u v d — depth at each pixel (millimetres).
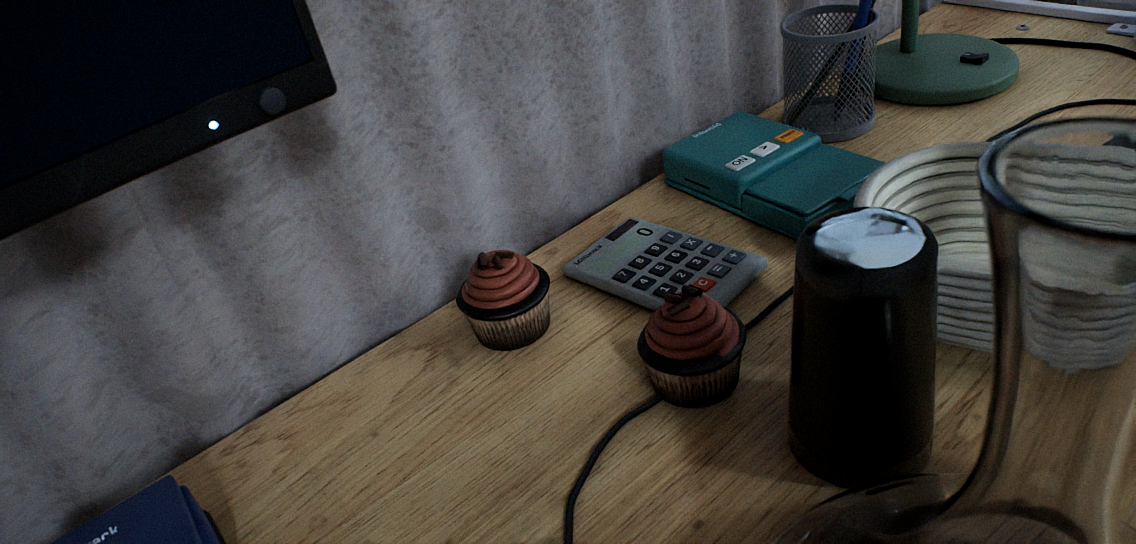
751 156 640
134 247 472
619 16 676
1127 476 381
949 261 419
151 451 535
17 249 442
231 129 320
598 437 465
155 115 299
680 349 450
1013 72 729
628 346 528
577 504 428
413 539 428
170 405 524
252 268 525
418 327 588
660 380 468
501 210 664
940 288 432
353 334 610
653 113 729
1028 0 881
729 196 631
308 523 450
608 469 444
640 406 475
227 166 491
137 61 288
